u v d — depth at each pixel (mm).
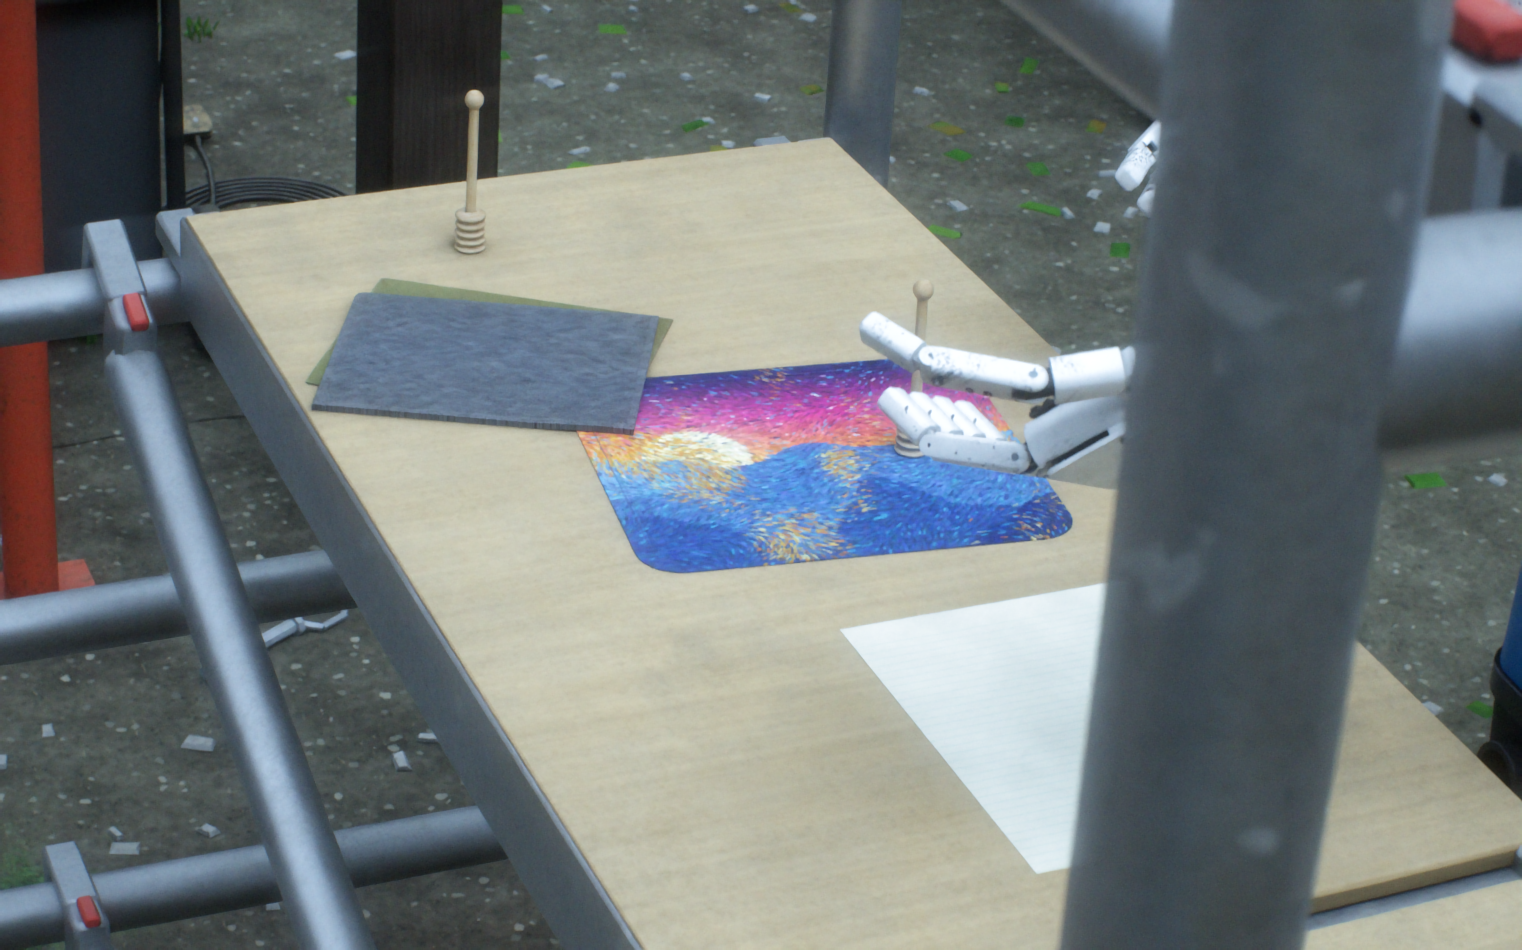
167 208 4043
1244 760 636
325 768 3364
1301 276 588
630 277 2205
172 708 3441
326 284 2172
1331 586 623
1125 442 631
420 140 3450
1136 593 632
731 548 1906
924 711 1770
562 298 2173
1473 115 662
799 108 4905
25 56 3268
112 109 3990
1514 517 3955
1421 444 621
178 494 2164
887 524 1939
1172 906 654
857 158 2472
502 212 2283
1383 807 1714
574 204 2300
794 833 1667
